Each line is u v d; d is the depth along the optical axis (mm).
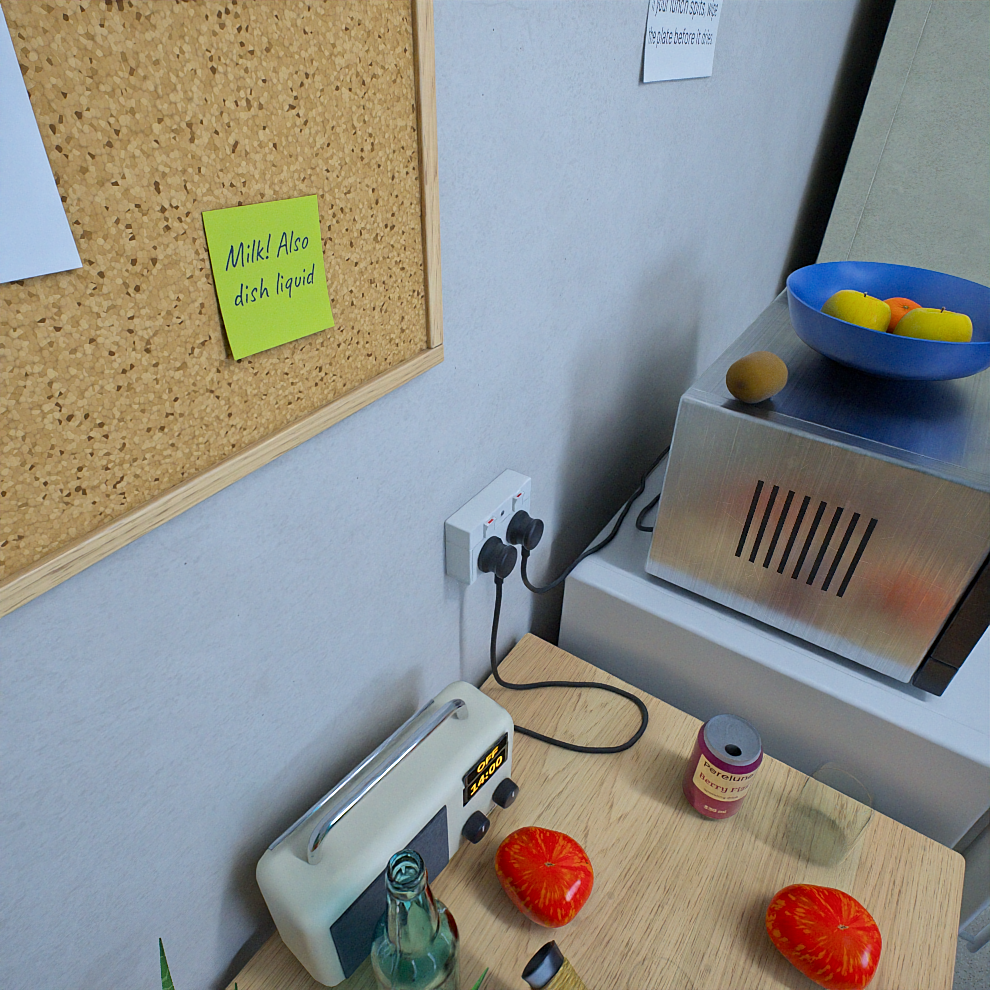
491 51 485
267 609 496
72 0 258
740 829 728
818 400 714
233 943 620
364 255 435
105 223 297
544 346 719
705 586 825
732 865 698
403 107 418
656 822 733
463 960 625
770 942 642
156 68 292
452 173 496
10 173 259
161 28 288
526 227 606
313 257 398
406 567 641
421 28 401
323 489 500
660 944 638
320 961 548
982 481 599
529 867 625
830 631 756
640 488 1029
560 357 762
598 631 910
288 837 561
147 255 317
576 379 822
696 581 829
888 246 1451
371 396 483
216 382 374
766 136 1128
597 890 676
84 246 293
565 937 642
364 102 391
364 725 682
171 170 313
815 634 769
